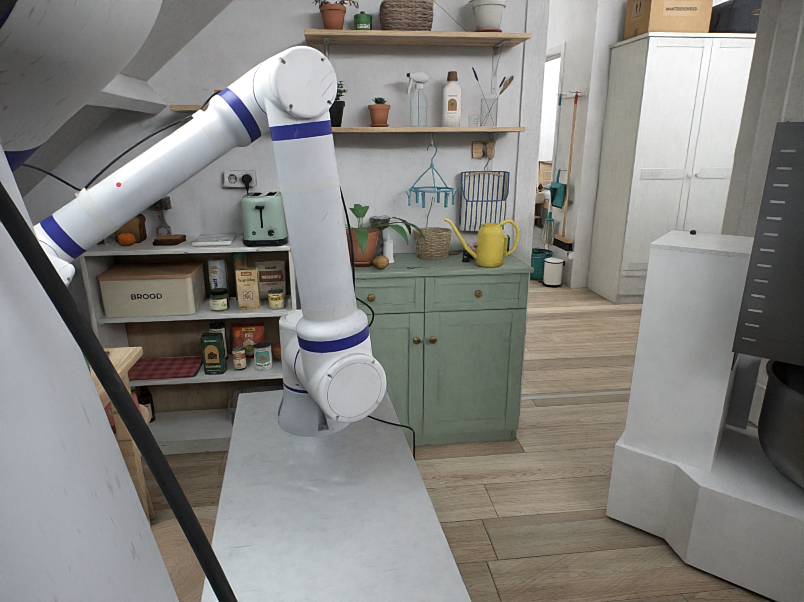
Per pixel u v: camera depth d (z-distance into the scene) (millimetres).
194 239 2109
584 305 4294
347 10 2107
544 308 4225
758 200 2409
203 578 1071
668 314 1615
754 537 1526
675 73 3828
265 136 2210
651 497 1764
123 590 161
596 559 1706
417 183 2338
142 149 2171
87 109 1887
